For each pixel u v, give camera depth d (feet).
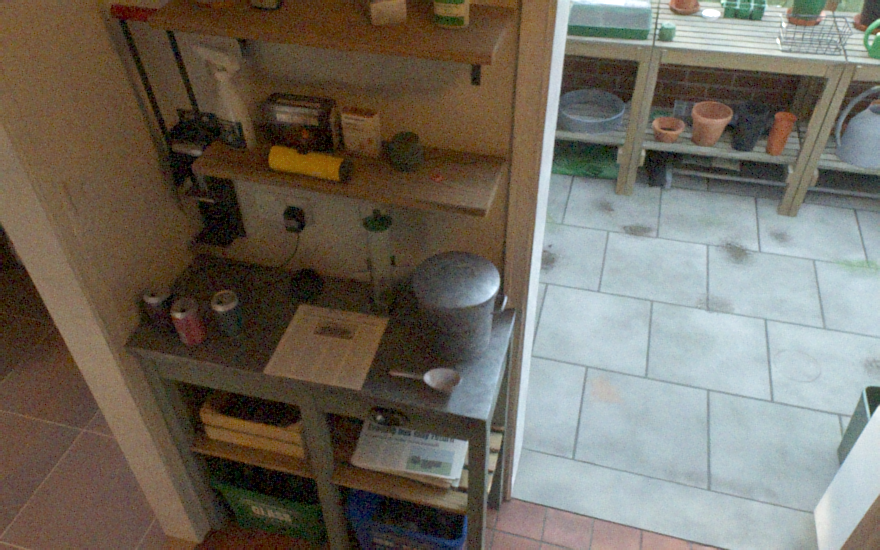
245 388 5.908
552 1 4.316
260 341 5.823
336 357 5.673
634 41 10.563
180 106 5.662
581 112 12.564
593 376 9.292
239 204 6.186
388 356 5.669
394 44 4.098
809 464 8.282
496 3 4.462
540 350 9.644
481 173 4.988
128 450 6.733
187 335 5.684
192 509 7.410
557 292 10.481
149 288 5.784
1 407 9.141
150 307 5.731
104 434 8.804
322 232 6.136
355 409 5.676
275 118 5.134
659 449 8.462
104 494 8.187
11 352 9.836
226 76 4.921
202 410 6.623
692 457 8.376
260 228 6.308
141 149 5.718
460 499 6.331
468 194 4.805
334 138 5.162
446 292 5.240
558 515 7.860
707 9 11.328
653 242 11.281
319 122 5.060
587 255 11.086
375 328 5.900
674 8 11.188
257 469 8.110
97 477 8.353
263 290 6.276
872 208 11.787
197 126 5.725
